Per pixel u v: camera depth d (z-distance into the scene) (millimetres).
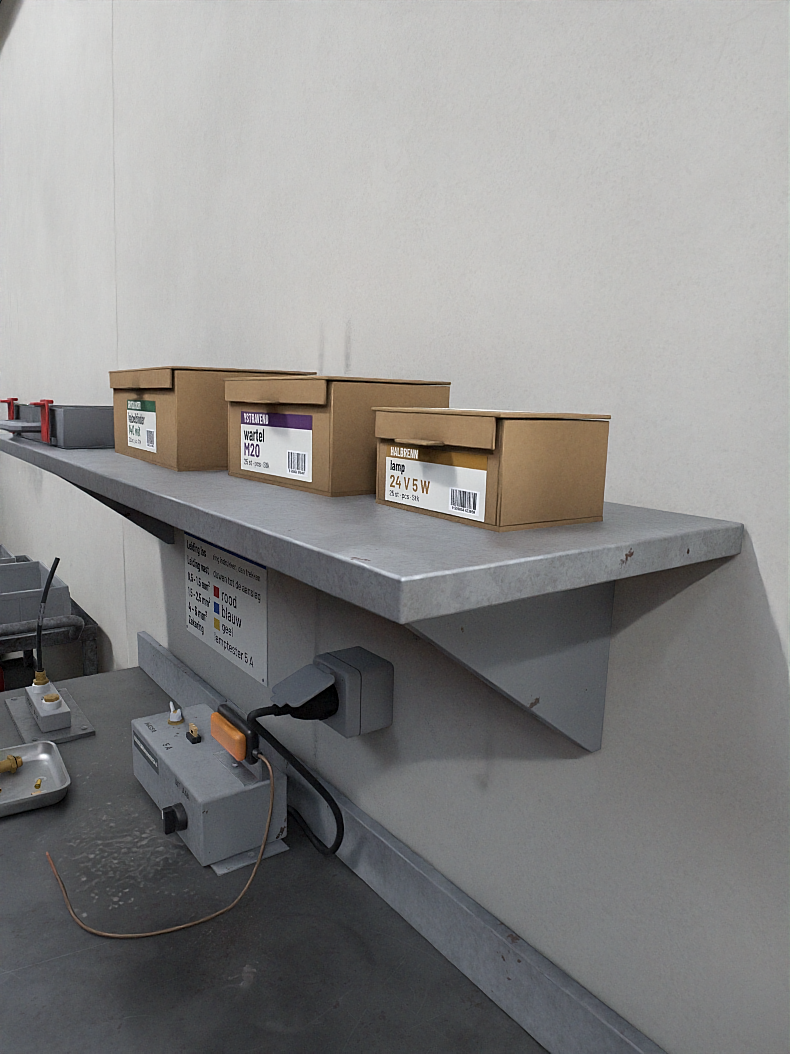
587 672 519
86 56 1488
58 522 2002
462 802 684
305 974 659
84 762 1033
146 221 1255
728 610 456
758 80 412
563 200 534
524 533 385
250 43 905
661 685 500
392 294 709
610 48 490
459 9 603
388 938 709
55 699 1122
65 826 876
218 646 1129
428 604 293
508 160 574
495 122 582
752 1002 459
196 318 1106
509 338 590
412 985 650
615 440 515
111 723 1160
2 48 2233
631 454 505
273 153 877
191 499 477
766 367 425
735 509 447
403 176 681
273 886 781
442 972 666
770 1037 450
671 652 492
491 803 651
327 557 326
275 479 564
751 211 423
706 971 485
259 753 819
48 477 2065
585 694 522
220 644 1122
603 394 520
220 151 996
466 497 405
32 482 2267
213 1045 580
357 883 791
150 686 1314
